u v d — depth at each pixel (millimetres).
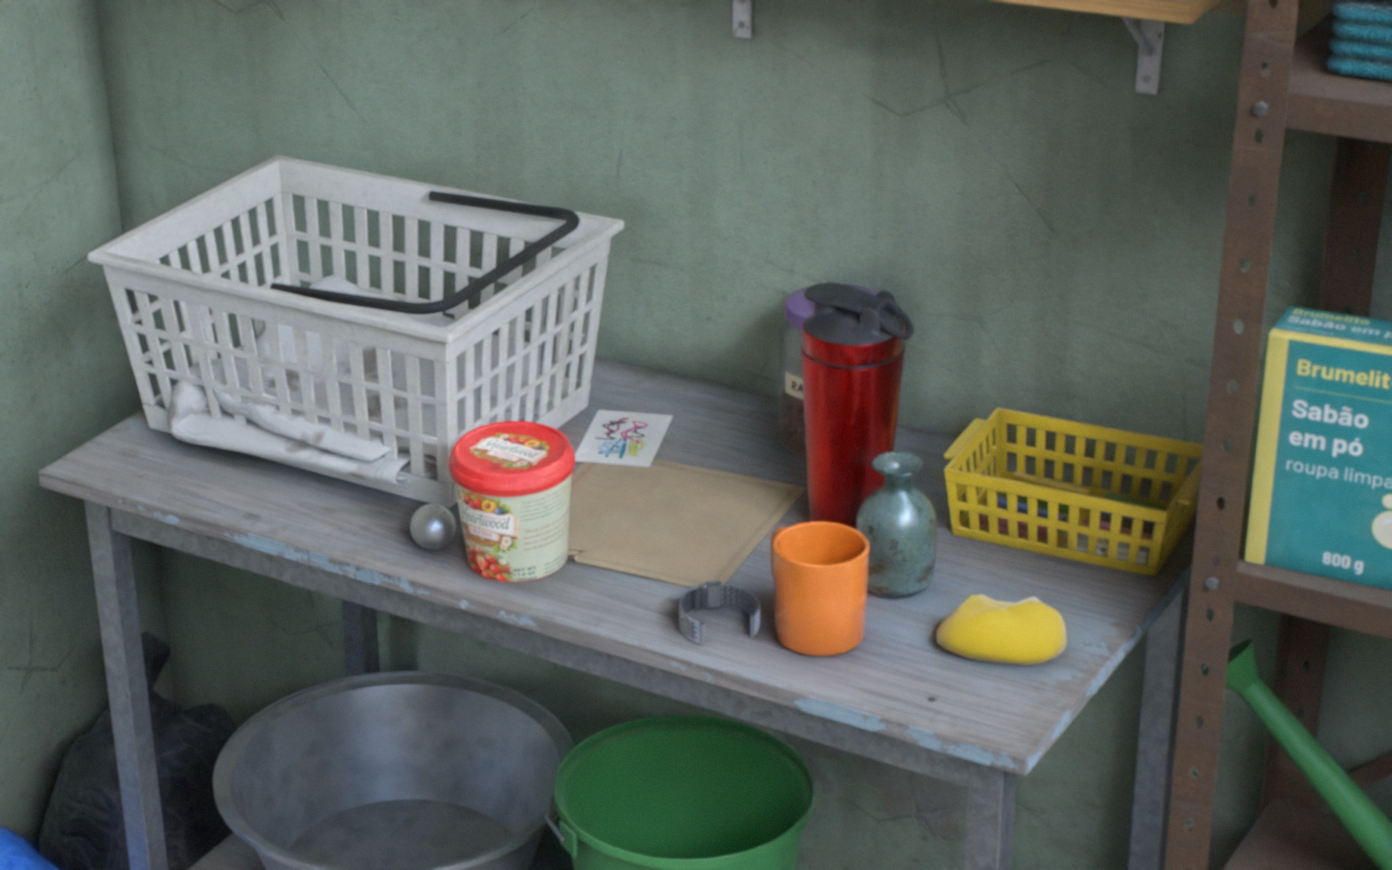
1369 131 1908
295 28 2872
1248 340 2025
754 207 2619
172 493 2579
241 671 3366
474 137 2789
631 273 2742
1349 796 2298
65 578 3222
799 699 2185
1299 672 2454
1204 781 2212
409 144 2845
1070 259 2440
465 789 3027
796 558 2261
